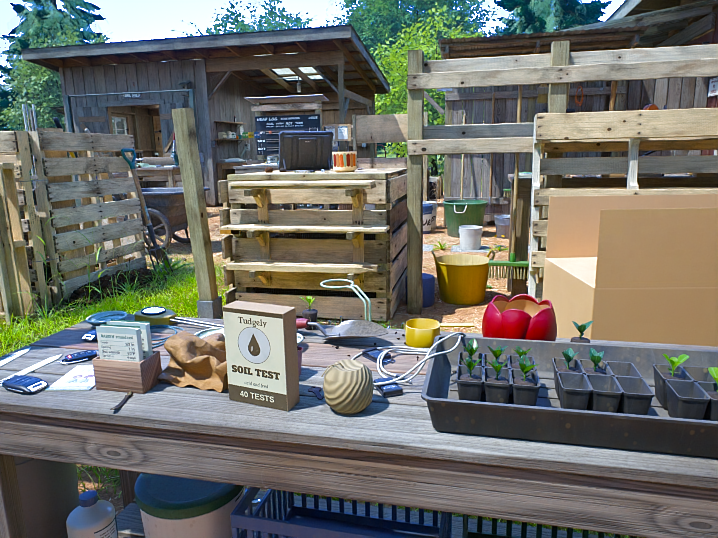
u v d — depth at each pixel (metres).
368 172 3.341
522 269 3.435
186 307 3.591
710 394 0.802
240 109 11.844
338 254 3.256
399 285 3.628
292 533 0.989
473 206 6.321
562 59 2.966
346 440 0.800
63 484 1.442
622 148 2.975
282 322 0.851
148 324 0.982
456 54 6.749
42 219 3.712
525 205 3.349
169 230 5.595
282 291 3.514
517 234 3.396
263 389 0.894
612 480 0.728
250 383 0.903
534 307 1.144
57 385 0.996
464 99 7.010
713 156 2.746
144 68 10.534
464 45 6.428
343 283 3.288
